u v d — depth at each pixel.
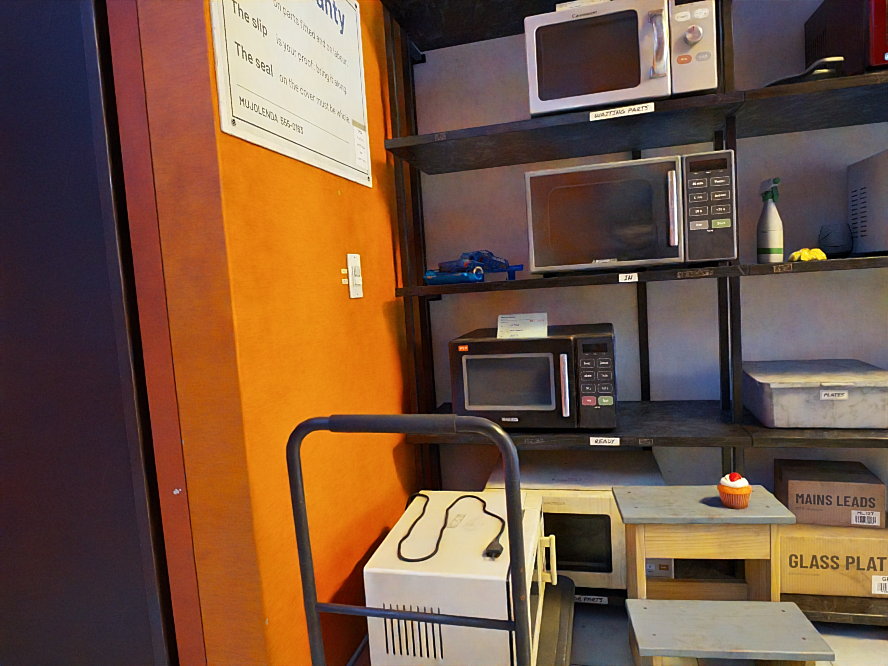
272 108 1.167
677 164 1.461
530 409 1.645
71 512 1.267
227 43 1.027
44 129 1.182
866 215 1.595
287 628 1.152
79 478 1.250
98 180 1.157
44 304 1.228
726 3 1.515
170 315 1.066
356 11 1.620
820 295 1.827
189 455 1.086
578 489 1.701
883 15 1.312
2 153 1.219
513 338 1.646
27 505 1.301
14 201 1.222
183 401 1.077
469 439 1.677
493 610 1.123
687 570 1.721
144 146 1.045
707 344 1.933
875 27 1.319
